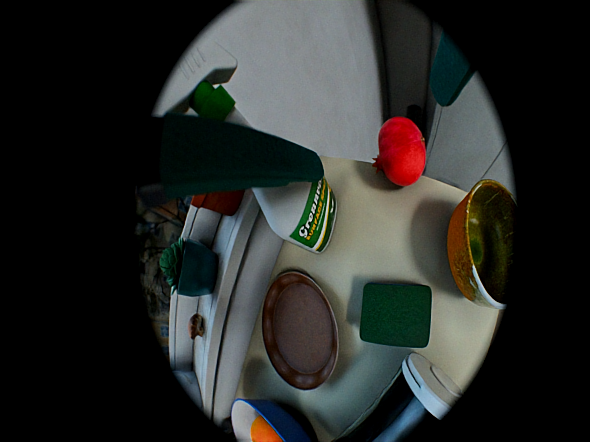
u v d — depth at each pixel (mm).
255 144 54
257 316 251
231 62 54
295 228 142
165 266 91
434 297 125
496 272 70
